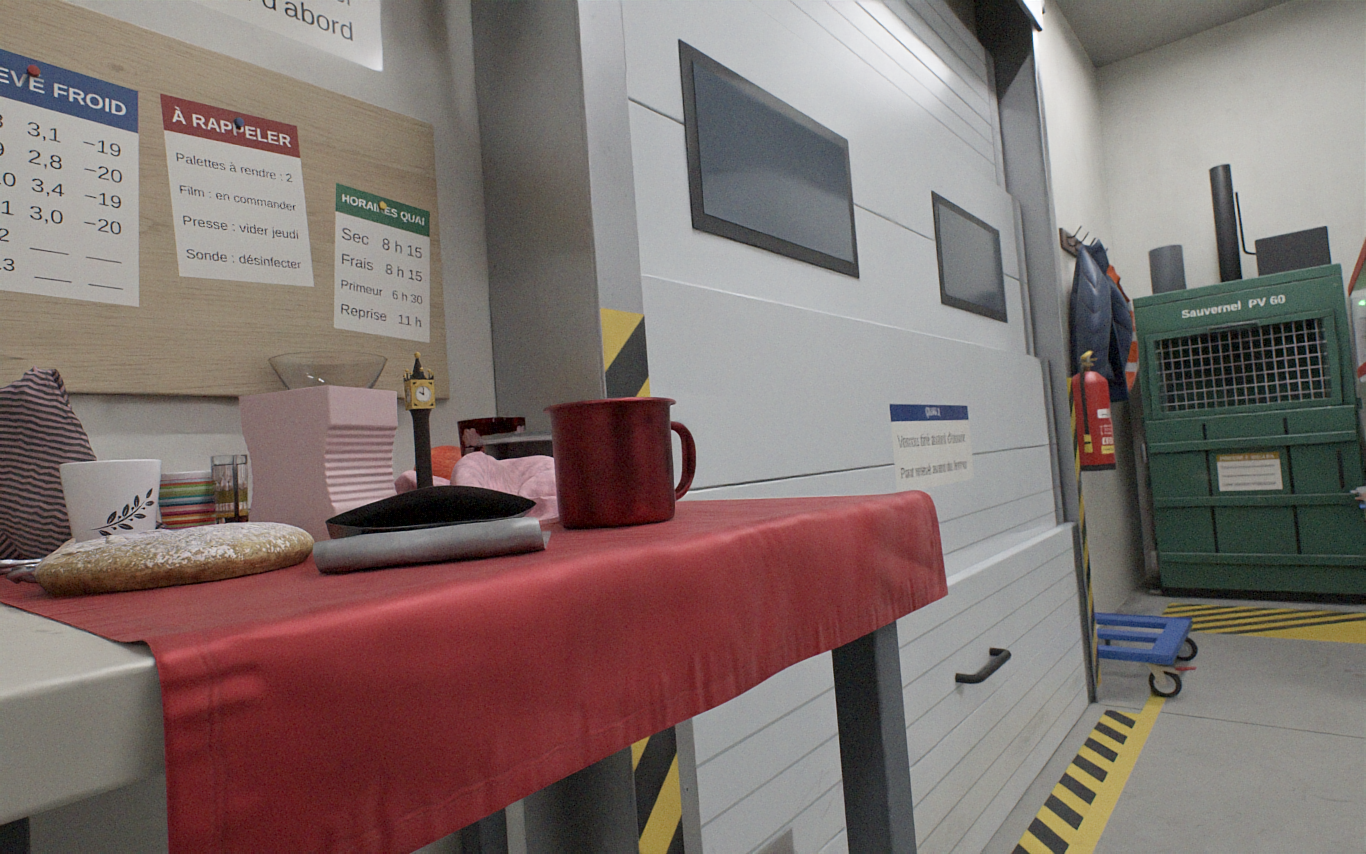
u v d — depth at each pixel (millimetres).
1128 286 4824
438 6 1015
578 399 925
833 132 1661
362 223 886
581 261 919
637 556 329
